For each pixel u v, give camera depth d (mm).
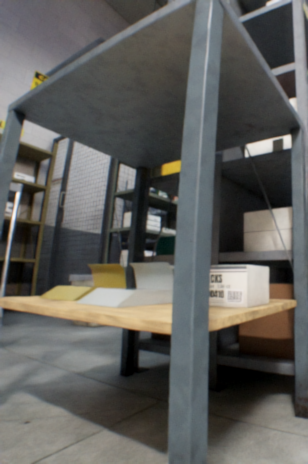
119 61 573
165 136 907
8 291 2744
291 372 796
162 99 712
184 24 489
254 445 579
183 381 318
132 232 1097
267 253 897
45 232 3022
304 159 862
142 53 554
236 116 800
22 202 2942
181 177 376
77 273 3473
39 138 3145
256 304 607
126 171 4325
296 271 782
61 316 487
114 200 2477
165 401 797
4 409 675
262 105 748
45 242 3142
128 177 4354
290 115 797
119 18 4310
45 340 1477
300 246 790
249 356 889
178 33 509
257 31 1196
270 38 1235
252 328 924
